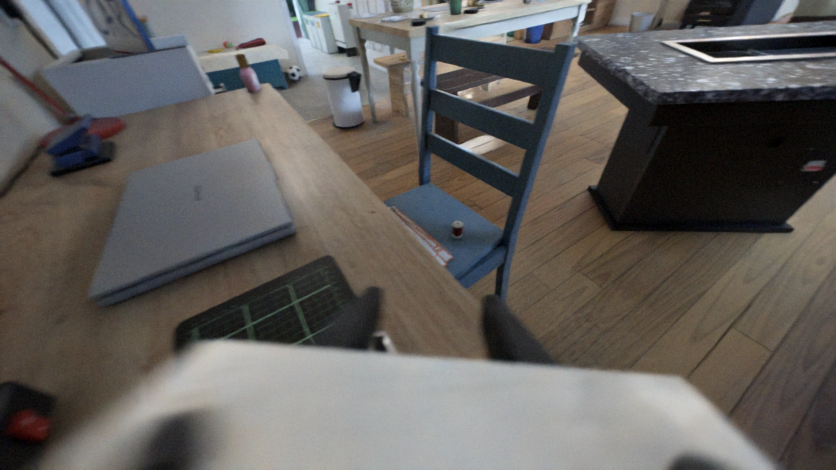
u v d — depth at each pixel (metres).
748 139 1.096
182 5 2.990
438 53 0.765
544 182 1.754
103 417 0.255
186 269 0.363
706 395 0.884
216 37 3.256
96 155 0.635
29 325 0.332
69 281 0.379
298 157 0.590
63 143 0.584
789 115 0.838
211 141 0.679
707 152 1.144
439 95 0.816
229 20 3.238
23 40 0.923
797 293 1.110
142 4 2.845
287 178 0.533
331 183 0.510
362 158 2.128
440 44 0.749
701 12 3.727
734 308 1.083
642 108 0.923
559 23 4.396
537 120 0.602
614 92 1.086
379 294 0.094
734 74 0.855
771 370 0.922
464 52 0.697
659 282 1.187
